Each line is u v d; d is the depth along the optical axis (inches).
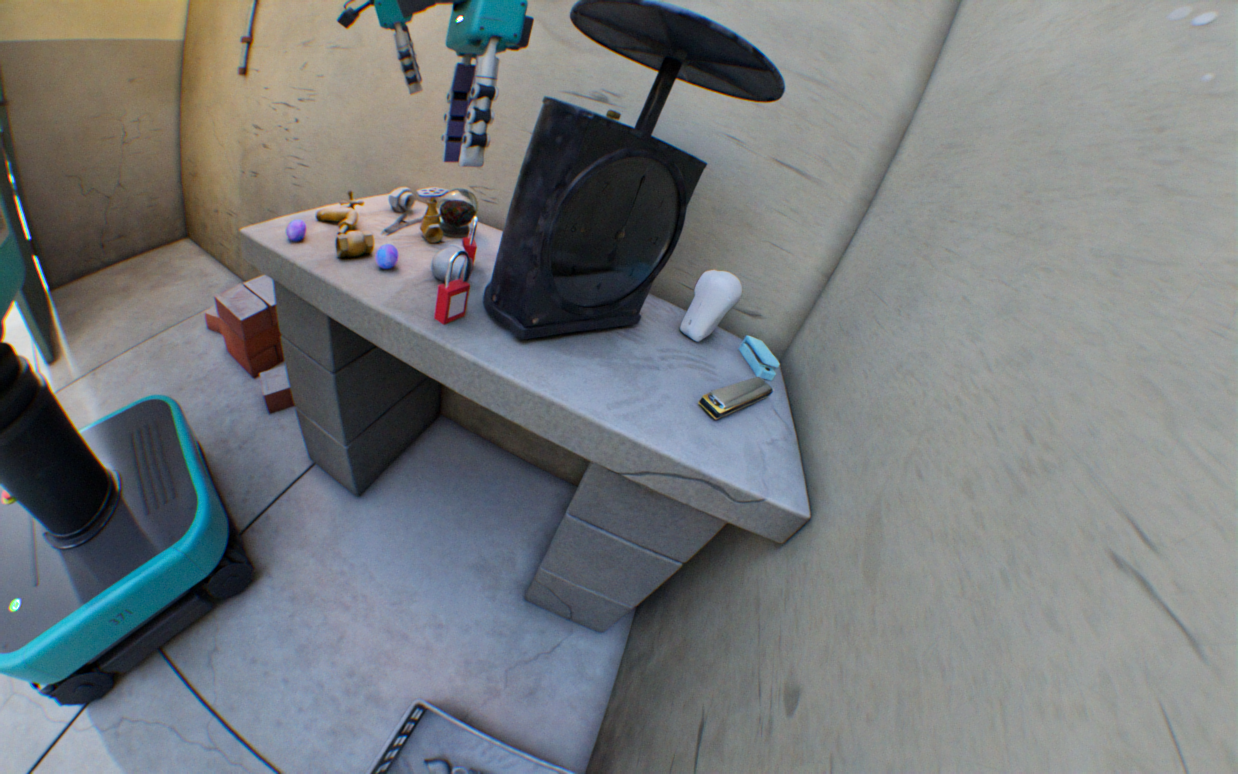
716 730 11.42
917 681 5.57
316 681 16.19
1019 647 3.62
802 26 15.82
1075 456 4.21
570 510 20.73
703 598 20.92
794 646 11.05
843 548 11.78
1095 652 2.01
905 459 10.69
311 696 15.11
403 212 26.01
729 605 17.54
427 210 21.58
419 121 25.63
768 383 23.97
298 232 16.48
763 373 23.87
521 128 24.65
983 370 8.21
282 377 32.66
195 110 28.16
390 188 29.66
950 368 9.87
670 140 22.92
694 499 15.73
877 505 11.12
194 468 15.59
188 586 12.06
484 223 29.54
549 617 29.18
